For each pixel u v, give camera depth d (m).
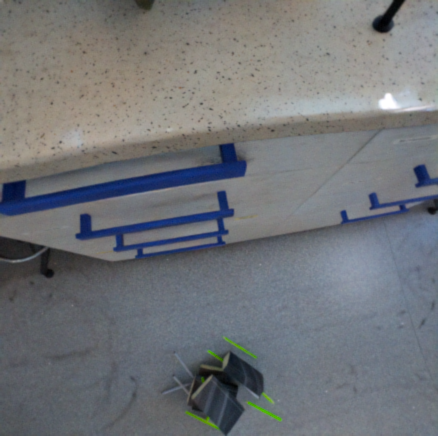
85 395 0.874
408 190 0.586
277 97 0.161
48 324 0.938
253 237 0.890
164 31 0.176
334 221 0.867
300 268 1.024
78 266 1.004
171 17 0.180
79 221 0.393
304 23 0.182
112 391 0.882
